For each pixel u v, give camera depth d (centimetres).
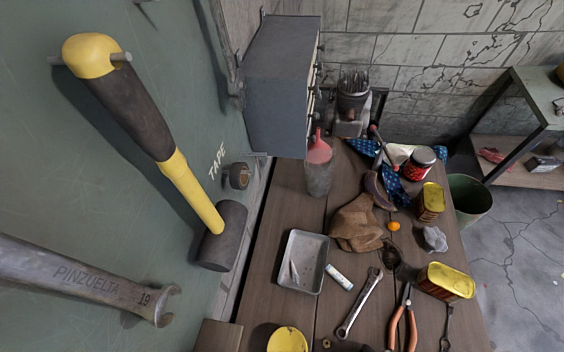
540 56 138.1
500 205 174.0
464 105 166.8
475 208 150.6
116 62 16.5
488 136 177.1
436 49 142.1
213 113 40.6
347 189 87.1
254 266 73.2
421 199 76.6
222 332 44.2
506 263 151.7
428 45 141.1
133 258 26.3
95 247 21.7
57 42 17.3
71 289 16.6
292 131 60.7
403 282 68.5
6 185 15.5
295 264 72.6
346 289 67.0
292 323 64.2
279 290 69.0
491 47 137.6
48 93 17.0
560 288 143.3
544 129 117.1
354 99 114.5
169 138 22.0
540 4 121.4
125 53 15.3
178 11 29.1
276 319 64.9
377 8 131.0
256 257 74.7
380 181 88.3
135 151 24.9
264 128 61.5
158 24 26.2
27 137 16.1
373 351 54.2
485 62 143.9
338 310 65.3
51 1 16.8
